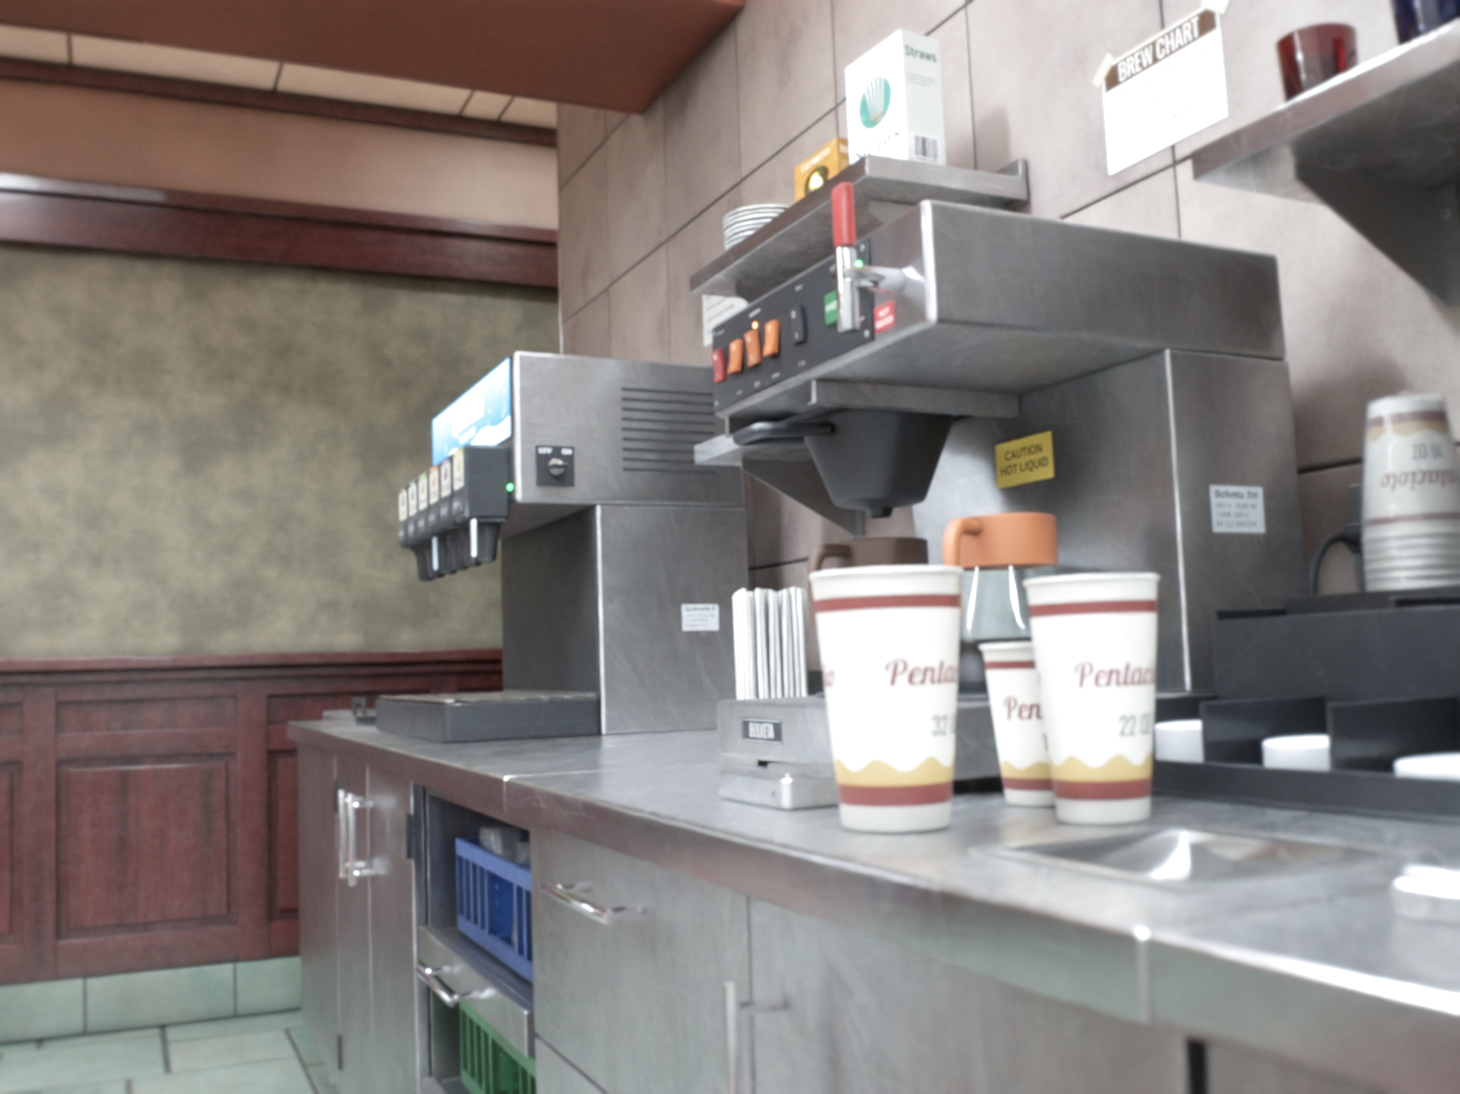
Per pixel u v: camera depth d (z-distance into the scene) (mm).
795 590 1688
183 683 3925
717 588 2368
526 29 2778
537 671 2591
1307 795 895
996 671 1010
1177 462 1244
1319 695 1041
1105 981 564
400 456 4285
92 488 3878
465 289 4433
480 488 2236
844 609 888
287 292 4179
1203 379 1269
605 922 1093
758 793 1075
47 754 3744
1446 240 1253
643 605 2304
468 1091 1929
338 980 2706
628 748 1872
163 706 3914
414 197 4379
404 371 4318
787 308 1376
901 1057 756
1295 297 1428
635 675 2285
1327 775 880
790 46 2526
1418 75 1009
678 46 2883
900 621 875
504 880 1805
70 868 3752
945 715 890
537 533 2599
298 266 4185
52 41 3781
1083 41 1749
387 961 2203
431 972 1779
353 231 4247
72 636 3816
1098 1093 602
